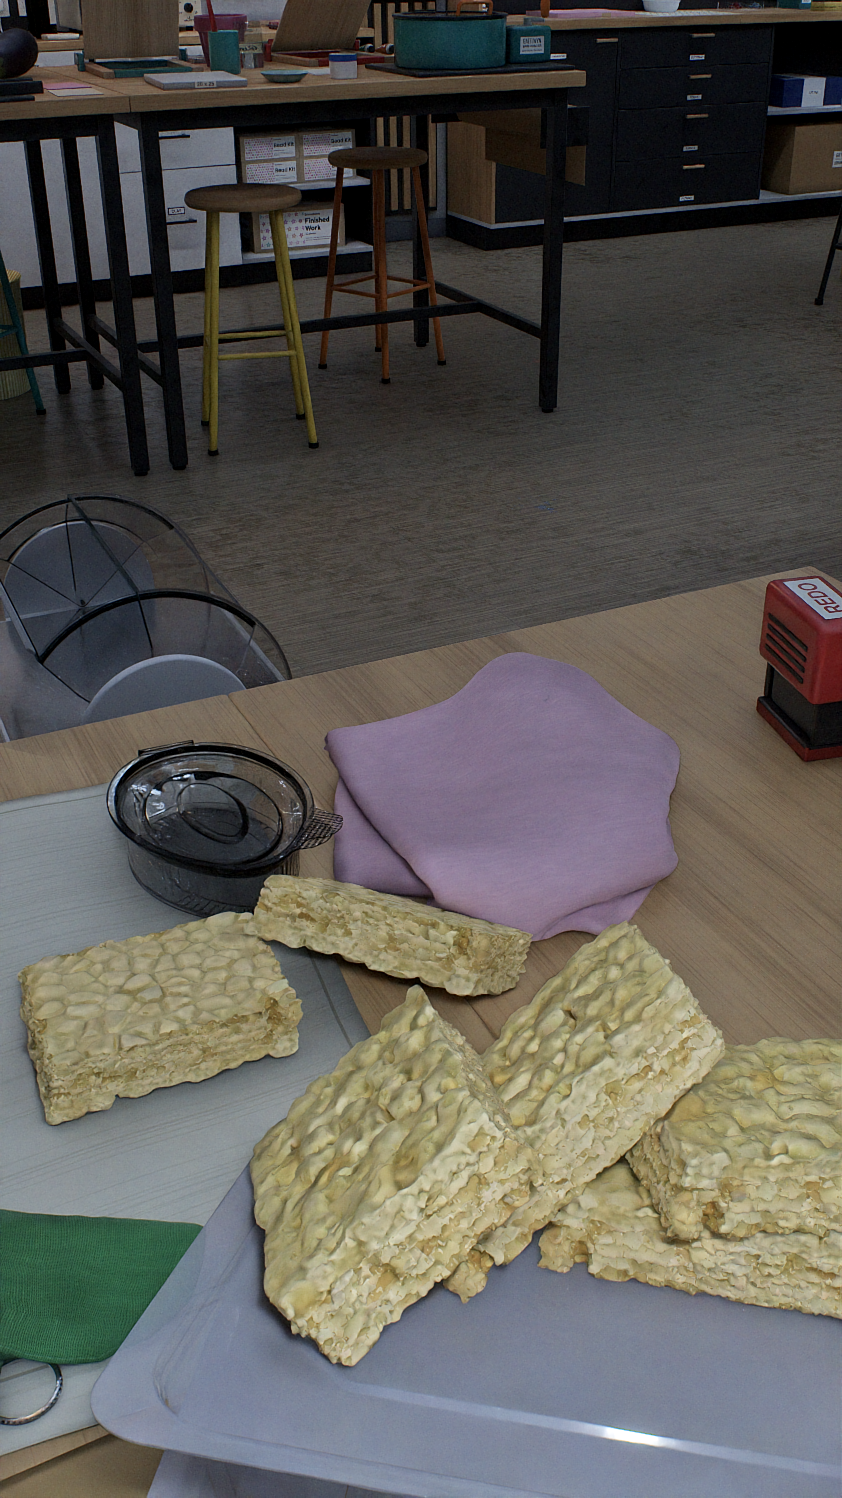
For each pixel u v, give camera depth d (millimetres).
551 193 3821
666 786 552
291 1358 286
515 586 3042
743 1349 299
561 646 727
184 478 3656
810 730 624
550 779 548
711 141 6387
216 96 3302
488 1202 276
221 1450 248
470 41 3560
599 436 3931
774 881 547
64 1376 359
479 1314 305
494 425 4024
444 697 680
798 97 6579
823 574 805
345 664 2726
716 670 702
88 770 623
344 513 3428
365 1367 282
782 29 6757
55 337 4242
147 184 3356
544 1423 271
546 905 501
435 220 6449
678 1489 255
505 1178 275
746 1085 332
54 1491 334
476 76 3557
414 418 4087
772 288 5528
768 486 3573
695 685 689
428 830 527
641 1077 303
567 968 351
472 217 6236
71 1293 373
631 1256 319
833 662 599
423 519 3389
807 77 6599
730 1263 316
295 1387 277
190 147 5256
